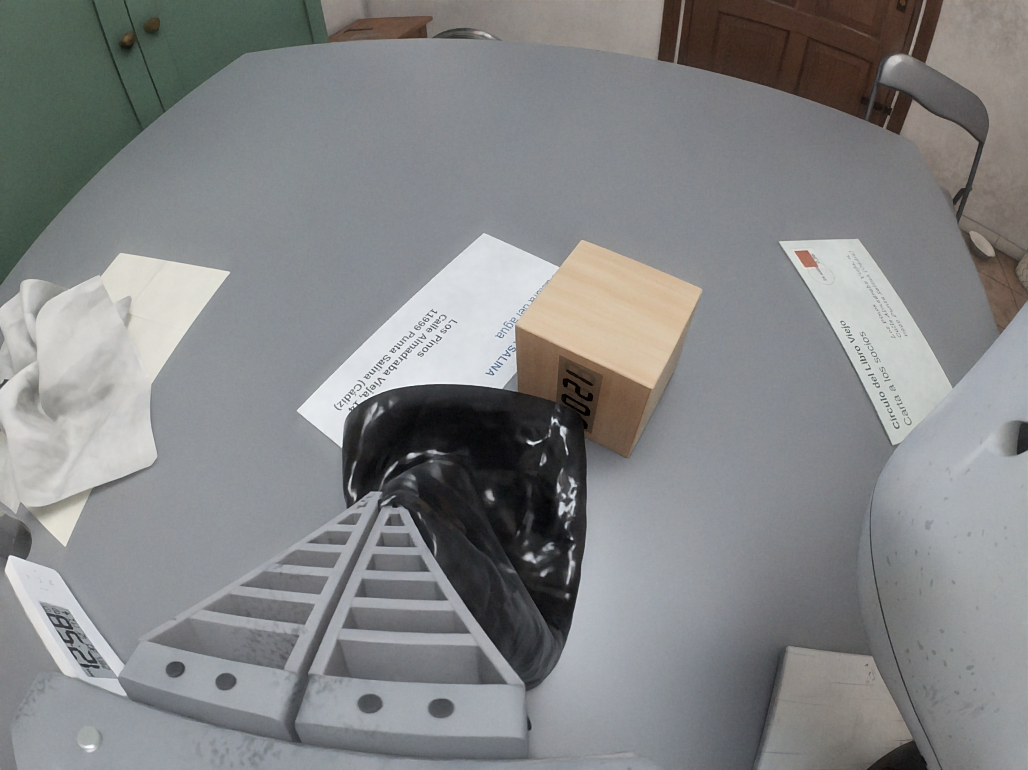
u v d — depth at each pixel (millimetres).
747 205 471
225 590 105
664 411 346
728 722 234
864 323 383
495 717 76
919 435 114
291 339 392
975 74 1195
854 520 294
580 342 276
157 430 349
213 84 757
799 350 371
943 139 1532
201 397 365
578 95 603
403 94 624
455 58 693
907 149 578
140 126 759
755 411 343
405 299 409
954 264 435
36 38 422
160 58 720
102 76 613
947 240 458
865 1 1253
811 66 1621
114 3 539
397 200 483
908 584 94
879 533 113
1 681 214
